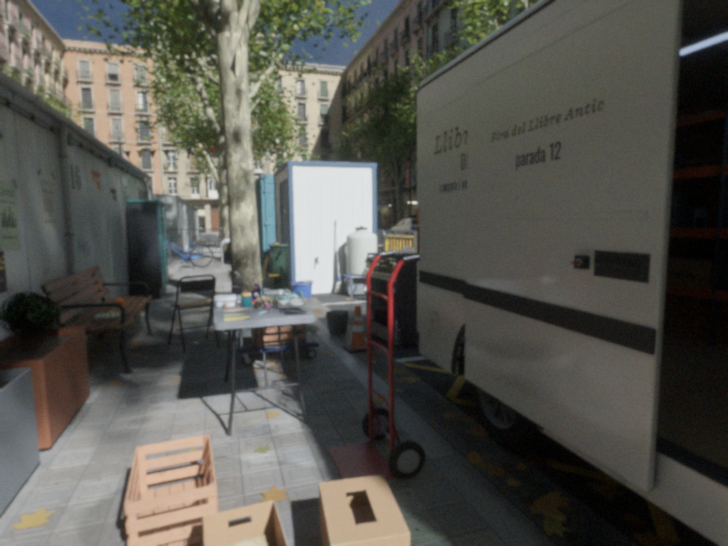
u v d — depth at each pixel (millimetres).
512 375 2320
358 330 4705
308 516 2068
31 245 3872
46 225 4232
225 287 9431
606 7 1673
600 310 1763
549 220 2011
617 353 1696
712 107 3210
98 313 4498
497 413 2698
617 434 1713
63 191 4754
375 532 1639
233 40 6619
